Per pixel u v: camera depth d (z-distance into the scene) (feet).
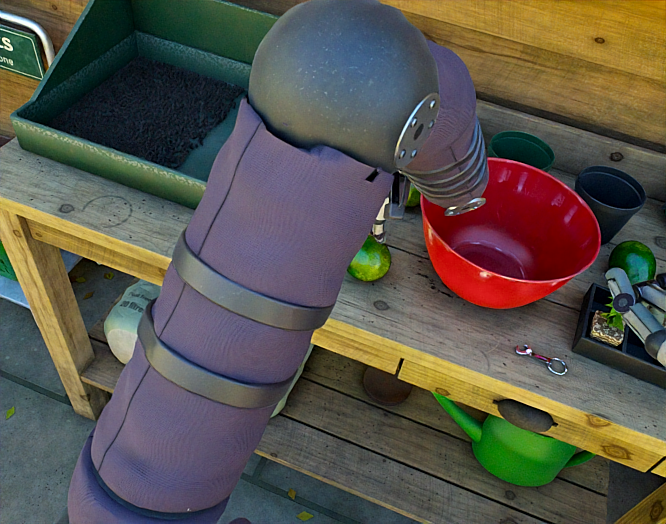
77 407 5.535
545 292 2.950
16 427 5.494
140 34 4.427
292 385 5.000
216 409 1.055
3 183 3.542
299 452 4.812
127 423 1.095
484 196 3.534
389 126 0.928
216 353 1.021
